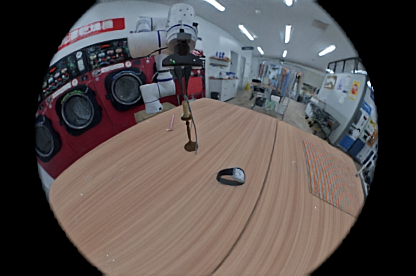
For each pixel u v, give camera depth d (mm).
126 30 657
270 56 4249
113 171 246
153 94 754
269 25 1230
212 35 1883
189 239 133
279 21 917
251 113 625
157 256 92
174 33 168
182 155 327
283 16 699
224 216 174
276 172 257
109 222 118
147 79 1371
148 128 472
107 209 143
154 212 173
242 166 287
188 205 196
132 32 743
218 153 335
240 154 329
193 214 179
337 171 188
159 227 146
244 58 4087
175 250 111
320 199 144
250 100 3534
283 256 72
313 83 3464
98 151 312
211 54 2242
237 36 2426
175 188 230
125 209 161
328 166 224
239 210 183
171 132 439
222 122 514
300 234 97
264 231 133
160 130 454
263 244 110
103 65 695
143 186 224
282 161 290
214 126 480
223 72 3085
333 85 1272
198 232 146
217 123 505
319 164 245
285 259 63
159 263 80
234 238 133
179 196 213
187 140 393
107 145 352
